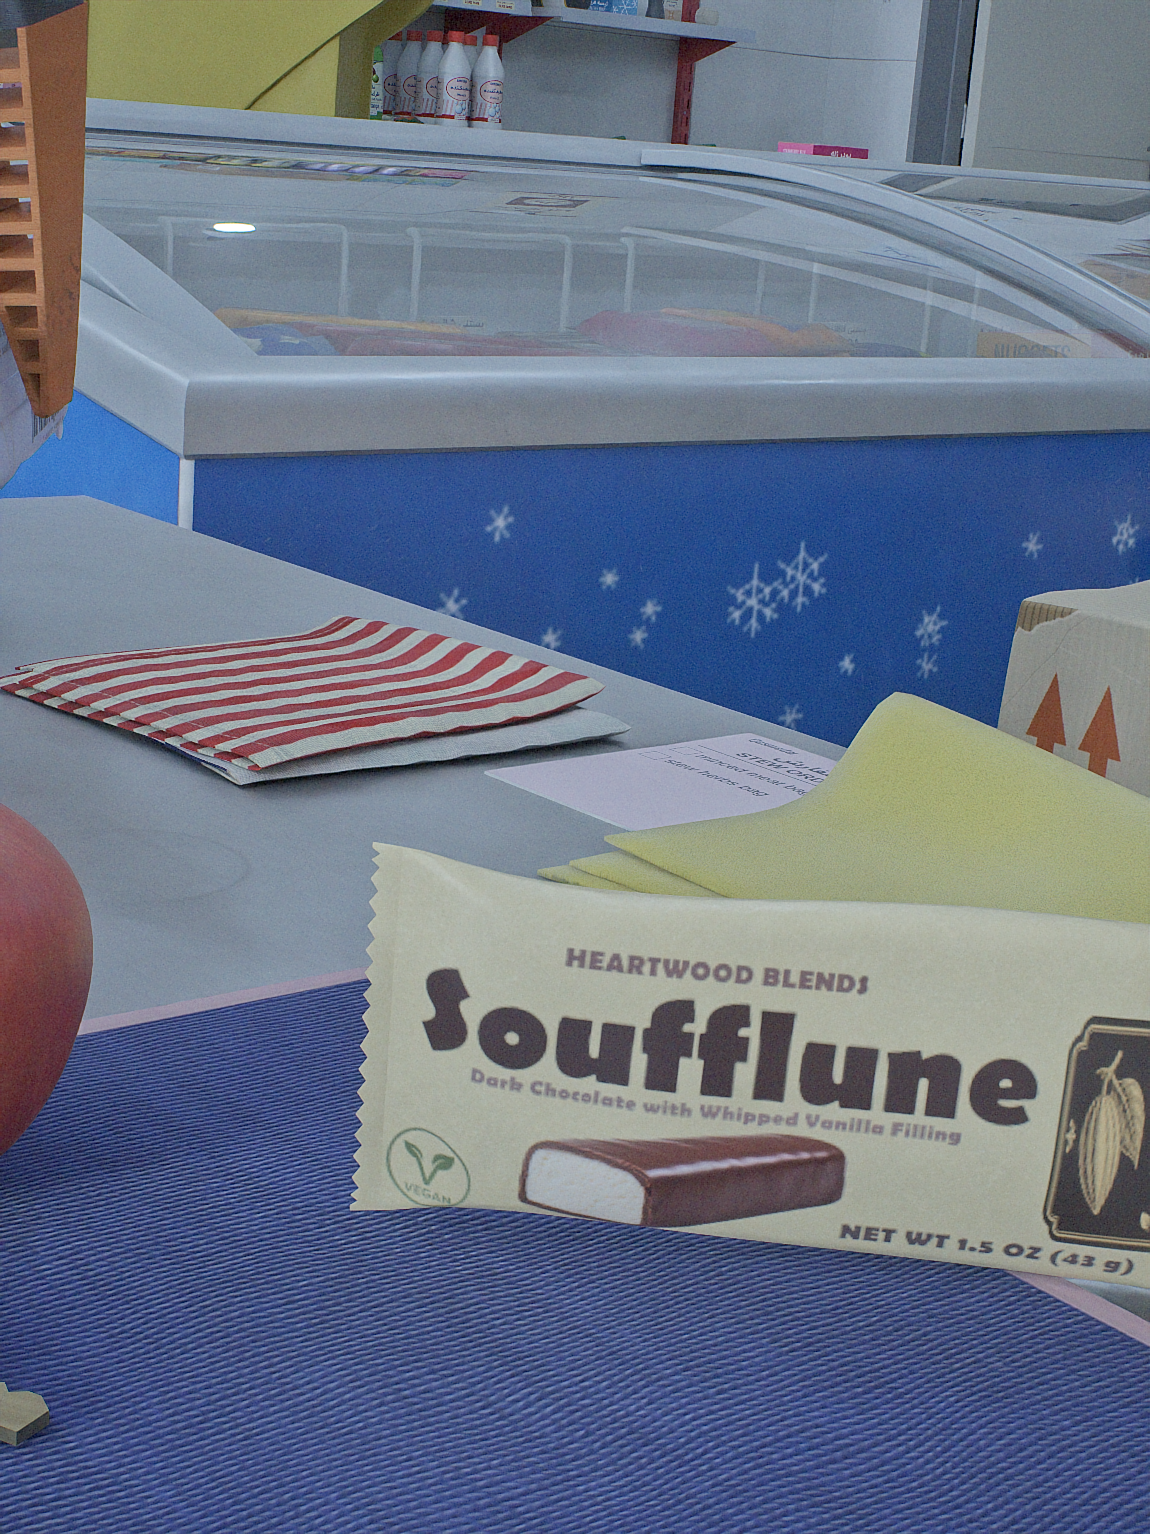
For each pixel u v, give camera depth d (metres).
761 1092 0.345
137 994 0.456
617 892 0.344
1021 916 0.344
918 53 7.110
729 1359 0.330
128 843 0.549
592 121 6.868
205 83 4.355
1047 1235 0.353
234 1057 0.422
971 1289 0.356
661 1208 0.354
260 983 0.467
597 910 0.340
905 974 0.342
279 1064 0.420
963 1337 0.341
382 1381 0.317
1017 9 7.246
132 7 4.320
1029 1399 0.325
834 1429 0.314
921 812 0.573
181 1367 0.316
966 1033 0.343
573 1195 0.354
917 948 0.341
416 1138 0.359
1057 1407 0.324
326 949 0.489
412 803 0.599
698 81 7.082
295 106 4.383
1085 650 1.182
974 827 0.562
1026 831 0.555
